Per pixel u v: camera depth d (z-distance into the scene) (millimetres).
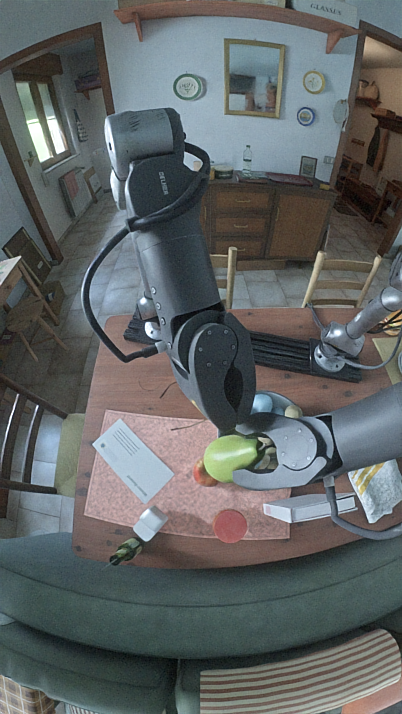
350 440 164
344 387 641
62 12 478
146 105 1221
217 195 1523
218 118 1330
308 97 1104
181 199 164
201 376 202
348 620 240
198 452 561
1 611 249
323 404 617
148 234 183
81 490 505
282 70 947
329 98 1073
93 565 487
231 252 859
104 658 228
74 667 176
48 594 304
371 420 155
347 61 775
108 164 3456
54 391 1491
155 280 198
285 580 377
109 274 2227
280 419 223
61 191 2583
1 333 1638
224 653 237
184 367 208
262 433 245
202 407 213
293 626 259
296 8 456
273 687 140
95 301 2003
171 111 152
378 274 2148
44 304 1635
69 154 2714
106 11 552
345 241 2550
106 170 3549
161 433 593
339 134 1312
